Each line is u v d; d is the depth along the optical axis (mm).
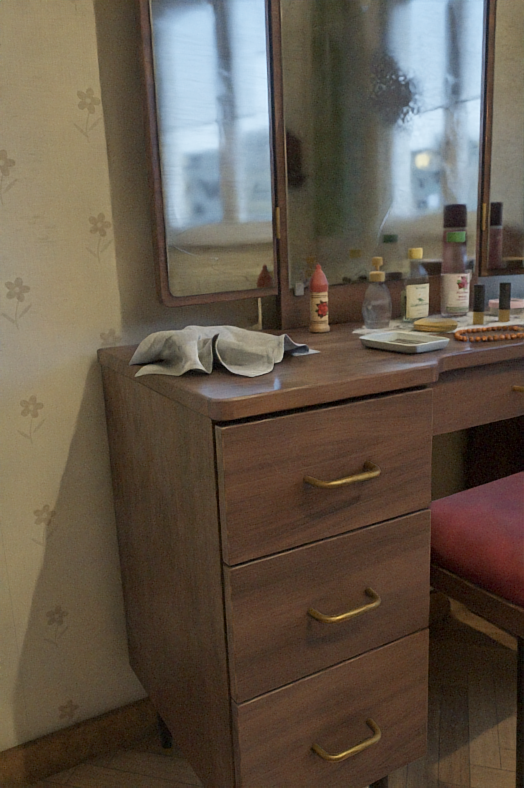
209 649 804
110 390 1022
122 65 1006
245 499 714
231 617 734
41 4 939
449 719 1232
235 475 702
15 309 994
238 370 813
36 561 1077
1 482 1028
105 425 1093
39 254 996
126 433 980
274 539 741
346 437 765
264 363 817
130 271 1068
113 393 1009
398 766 911
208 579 773
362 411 770
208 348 828
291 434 727
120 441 1014
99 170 1017
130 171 1040
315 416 739
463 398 931
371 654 847
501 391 966
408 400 802
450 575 954
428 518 854
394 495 818
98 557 1128
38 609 1093
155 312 1100
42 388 1033
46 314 1016
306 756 823
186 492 795
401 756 909
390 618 852
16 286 989
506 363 961
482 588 910
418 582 866
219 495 714
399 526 831
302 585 772
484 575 903
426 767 1124
